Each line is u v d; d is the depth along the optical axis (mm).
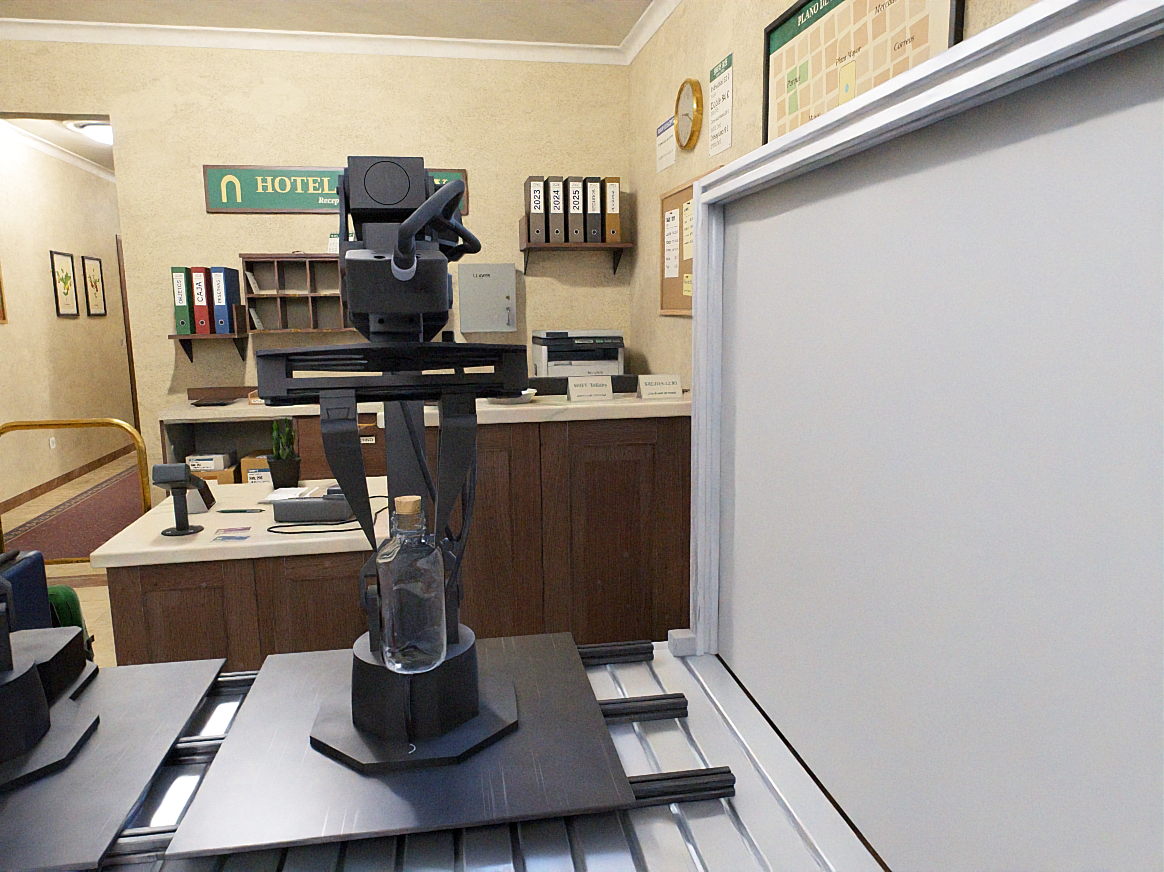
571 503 2229
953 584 547
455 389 466
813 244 735
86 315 7116
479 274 4291
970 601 530
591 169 4404
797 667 806
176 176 4029
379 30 3982
